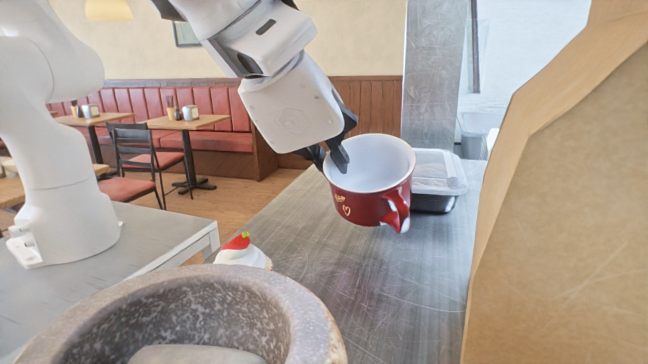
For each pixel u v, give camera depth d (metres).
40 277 0.611
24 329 0.493
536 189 0.177
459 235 0.507
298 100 0.393
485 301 0.206
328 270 0.437
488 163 0.365
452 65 0.799
